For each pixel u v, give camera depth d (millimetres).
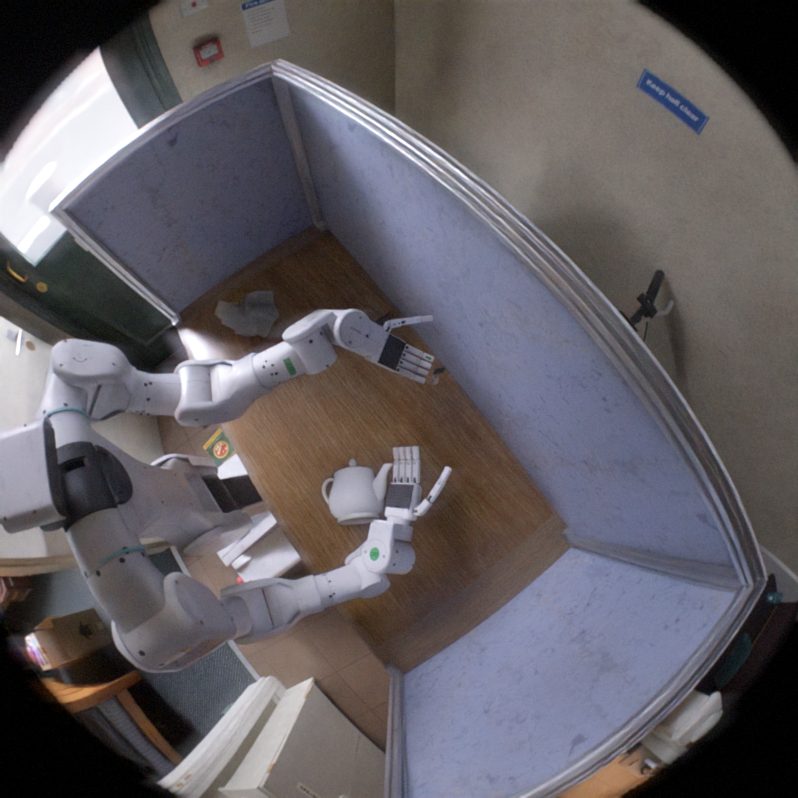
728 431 820
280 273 1082
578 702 339
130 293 1254
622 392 397
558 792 174
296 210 1036
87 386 409
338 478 803
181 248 853
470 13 619
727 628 226
